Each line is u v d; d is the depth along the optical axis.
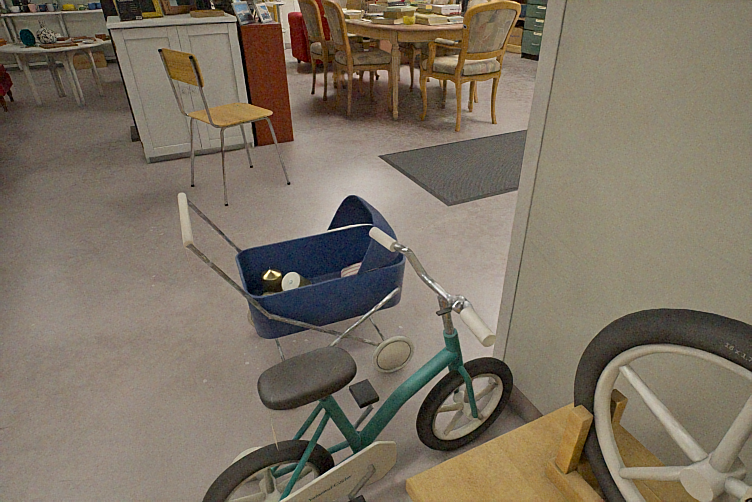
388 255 1.412
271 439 1.365
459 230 2.424
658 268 0.883
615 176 0.921
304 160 3.333
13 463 1.309
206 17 3.067
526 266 1.231
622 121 0.880
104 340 1.740
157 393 1.518
